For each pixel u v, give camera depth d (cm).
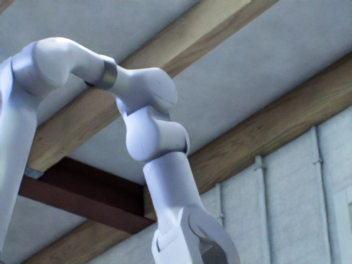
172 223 140.2
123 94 146.0
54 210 435.5
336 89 345.7
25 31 332.7
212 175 384.6
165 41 329.4
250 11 303.9
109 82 143.1
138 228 418.9
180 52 320.3
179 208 140.9
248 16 305.8
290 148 365.2
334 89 346.5
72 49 136.5
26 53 130.2
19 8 322.9
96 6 323.1
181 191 142.0
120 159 401.8
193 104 370.9
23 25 330.1
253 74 356.3
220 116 378.0
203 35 313.3
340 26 335.0
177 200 141.4
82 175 409.1
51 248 459.5
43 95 132.7
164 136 144.4
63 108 368.9
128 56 344.8
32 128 125.8
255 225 366.0
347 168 339.2
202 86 361.5
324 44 342.9
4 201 117.2
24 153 122.9
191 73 354.8
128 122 147.9
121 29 333.2
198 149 397.1
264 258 351.4
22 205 431.0
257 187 372.3
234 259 139.9
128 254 422.8
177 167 143.5
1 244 114.8
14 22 328.7
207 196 393.9
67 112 365.5
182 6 324.3
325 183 345.0
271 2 300.7
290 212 353.8
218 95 366.5
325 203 341.8
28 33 333.6
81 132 357.1
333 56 348.7
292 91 363.6
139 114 146.7
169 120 148.5
